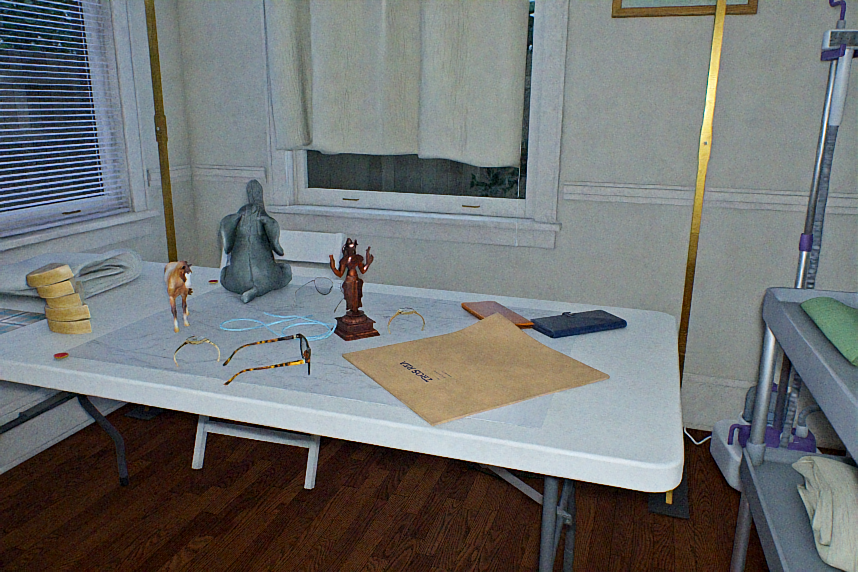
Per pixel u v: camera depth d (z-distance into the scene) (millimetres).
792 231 2384
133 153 2727
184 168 3030
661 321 1547
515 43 2120
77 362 1274
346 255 1396
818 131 2283
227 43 2881
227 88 2934
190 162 3085
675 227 2502
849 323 1103
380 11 2217
